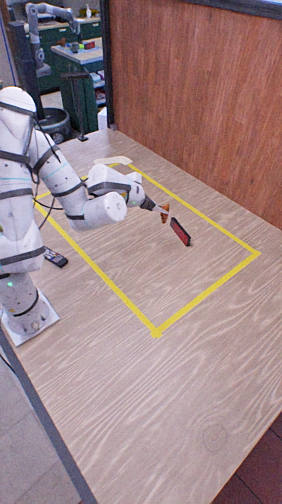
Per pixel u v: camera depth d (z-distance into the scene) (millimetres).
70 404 921
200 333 1088
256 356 1032
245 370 999
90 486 787
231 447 850
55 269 1281
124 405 921
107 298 1185
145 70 1673
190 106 1544
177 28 1388
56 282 1235
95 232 1440
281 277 1268
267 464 1511
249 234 1444
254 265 1311
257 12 1060
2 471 1486
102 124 3011
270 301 1185
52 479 1467
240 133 1388
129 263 1310
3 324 1102
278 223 1459
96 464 819
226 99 1362
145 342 1062
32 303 1001
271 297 1198
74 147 1989
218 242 1405
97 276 1259
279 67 1125
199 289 1220
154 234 1435
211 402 930
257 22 1111
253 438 866
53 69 4597
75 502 1409
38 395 940
